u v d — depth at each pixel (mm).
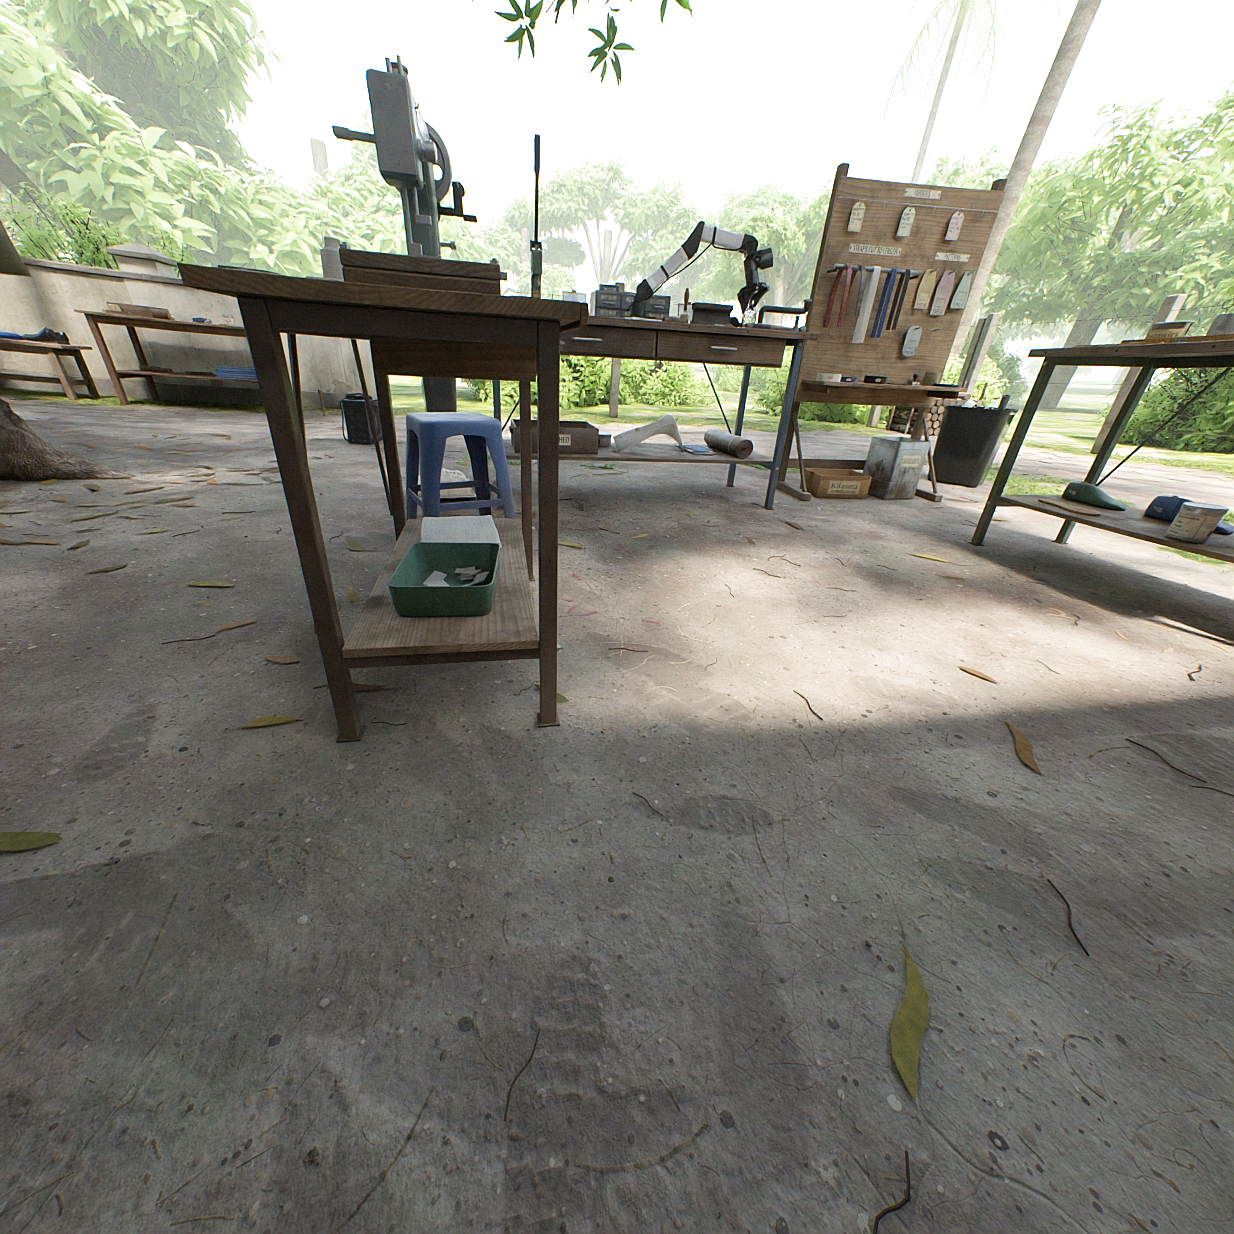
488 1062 563
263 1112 525
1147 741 1139
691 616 1564
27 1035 580
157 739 975
